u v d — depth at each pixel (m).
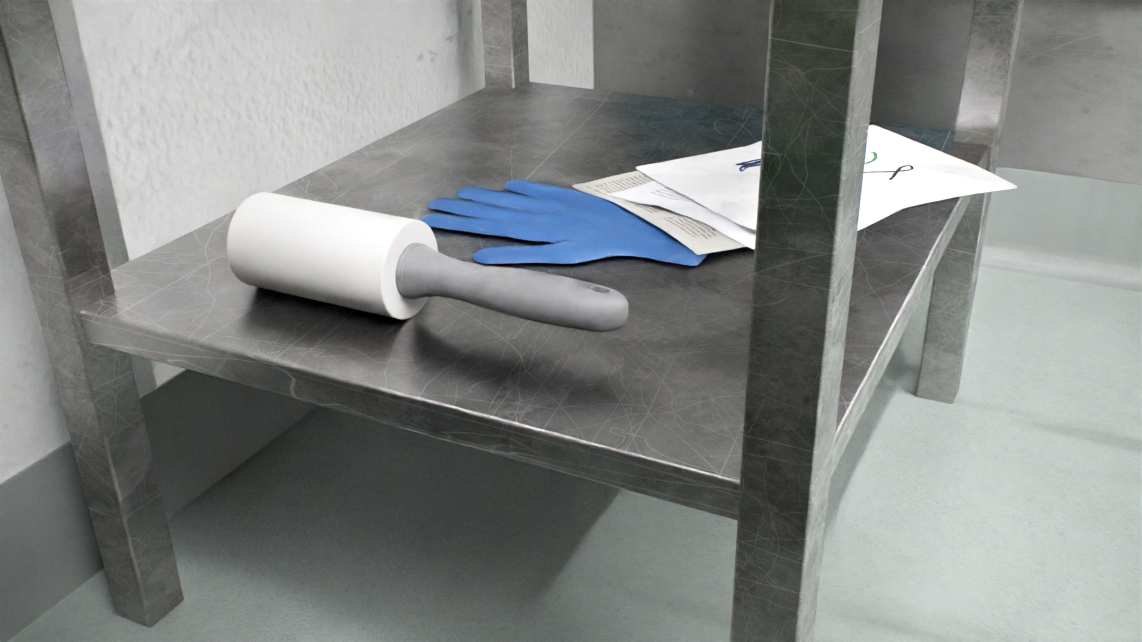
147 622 0.695
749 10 1.173
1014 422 0.890
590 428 0.486
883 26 1.119
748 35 1.185
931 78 1.119
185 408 0.790
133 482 0.659
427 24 0.970
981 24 0.783
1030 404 0.913
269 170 0.824
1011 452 0.852
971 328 1.032
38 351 0.672
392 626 0.695
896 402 0.919
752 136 0.843
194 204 0.763
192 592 0.727
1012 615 0.695
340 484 0.830
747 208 0.706
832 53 0.356
